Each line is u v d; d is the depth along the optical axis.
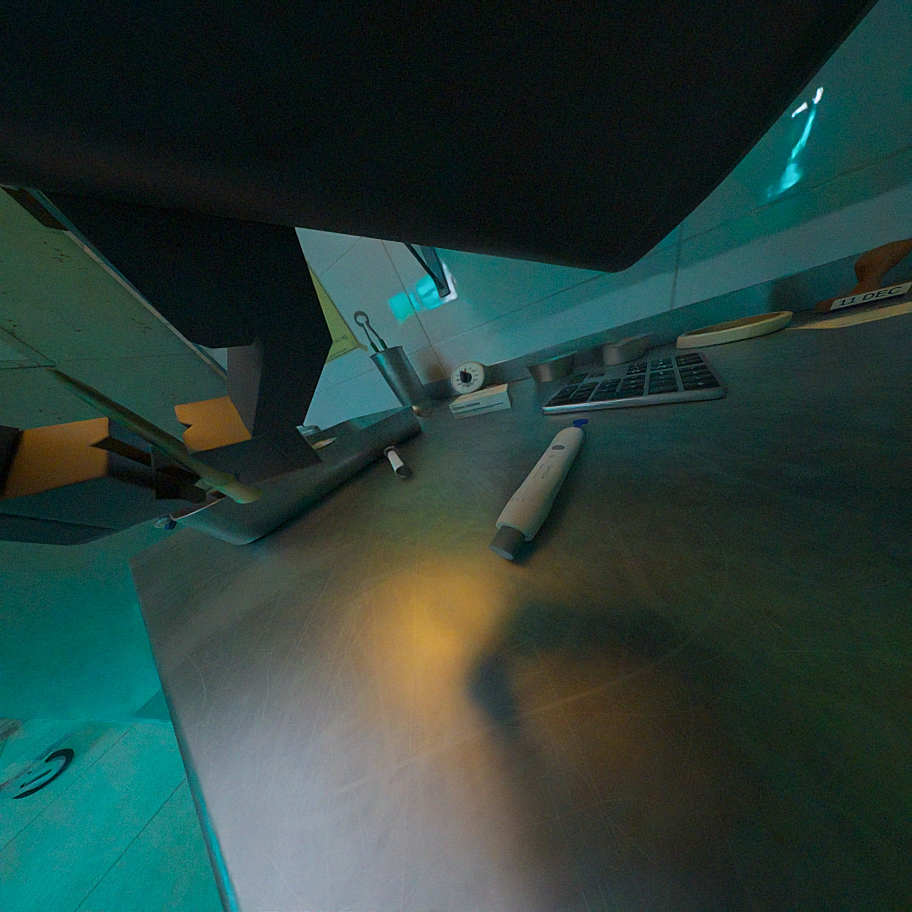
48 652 0.522
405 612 0.077
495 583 0.076
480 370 0.394
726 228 0.260
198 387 0.812
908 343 0.134
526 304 0.378
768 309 0.282
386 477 0.195
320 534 0.141
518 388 0.383
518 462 0.148
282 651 0.077
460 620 0.069
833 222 0.235
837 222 0.234
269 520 0.162
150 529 0.673
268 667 0.074
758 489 0.078
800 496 0.072
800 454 0.086
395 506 0.145
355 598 0.088
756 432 0.105
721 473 0.089
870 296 0.216
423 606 0.077
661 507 0.084
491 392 0.288
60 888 0.472
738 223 0.255
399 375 0.442
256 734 0.059
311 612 0.089
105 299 0.667
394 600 0.082
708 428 0.119
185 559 0.169
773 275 0.271
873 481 0.069
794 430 0.098
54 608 0.535
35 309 0.572
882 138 0.200
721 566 0.061
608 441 0.137
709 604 0.055
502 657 0.058
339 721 0.056
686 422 0.130
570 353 0.355
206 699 0.071
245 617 0.097
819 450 0.085
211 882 0.424
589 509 0.093
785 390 0.129
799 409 0.110
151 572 0.166
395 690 0.058
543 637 0.059
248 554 0.146
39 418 0.555
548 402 0.219
